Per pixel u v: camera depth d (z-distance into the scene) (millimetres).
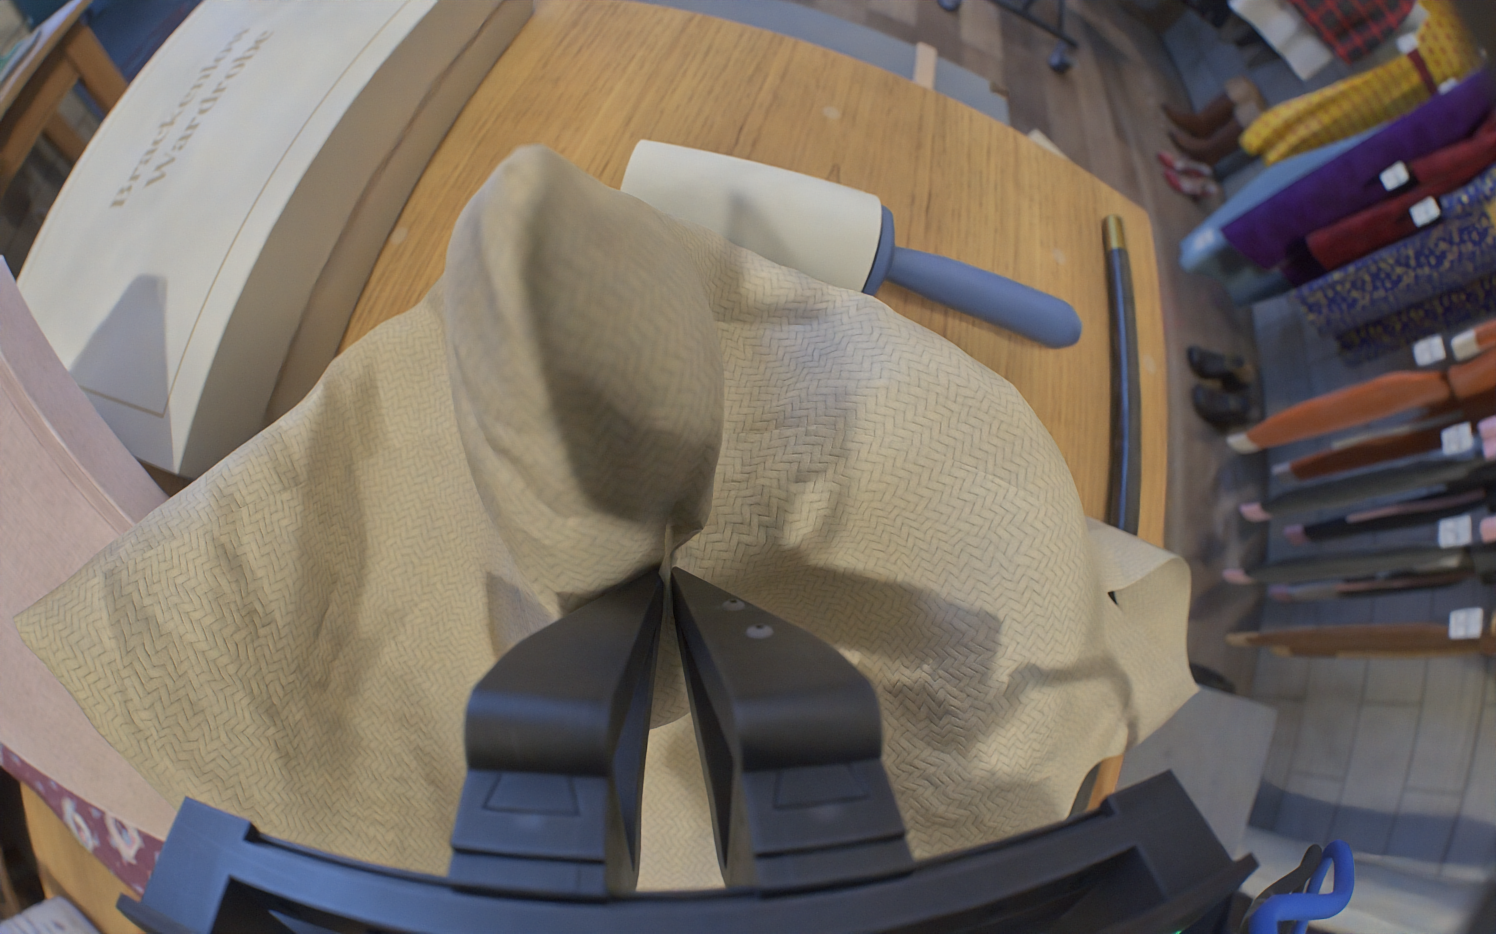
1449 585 495
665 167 191
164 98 126
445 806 162
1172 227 1486
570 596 111
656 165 191
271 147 137
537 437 78
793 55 280
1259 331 1495
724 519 148
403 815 144
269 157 137
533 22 255
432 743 174
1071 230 296
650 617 113
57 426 67
